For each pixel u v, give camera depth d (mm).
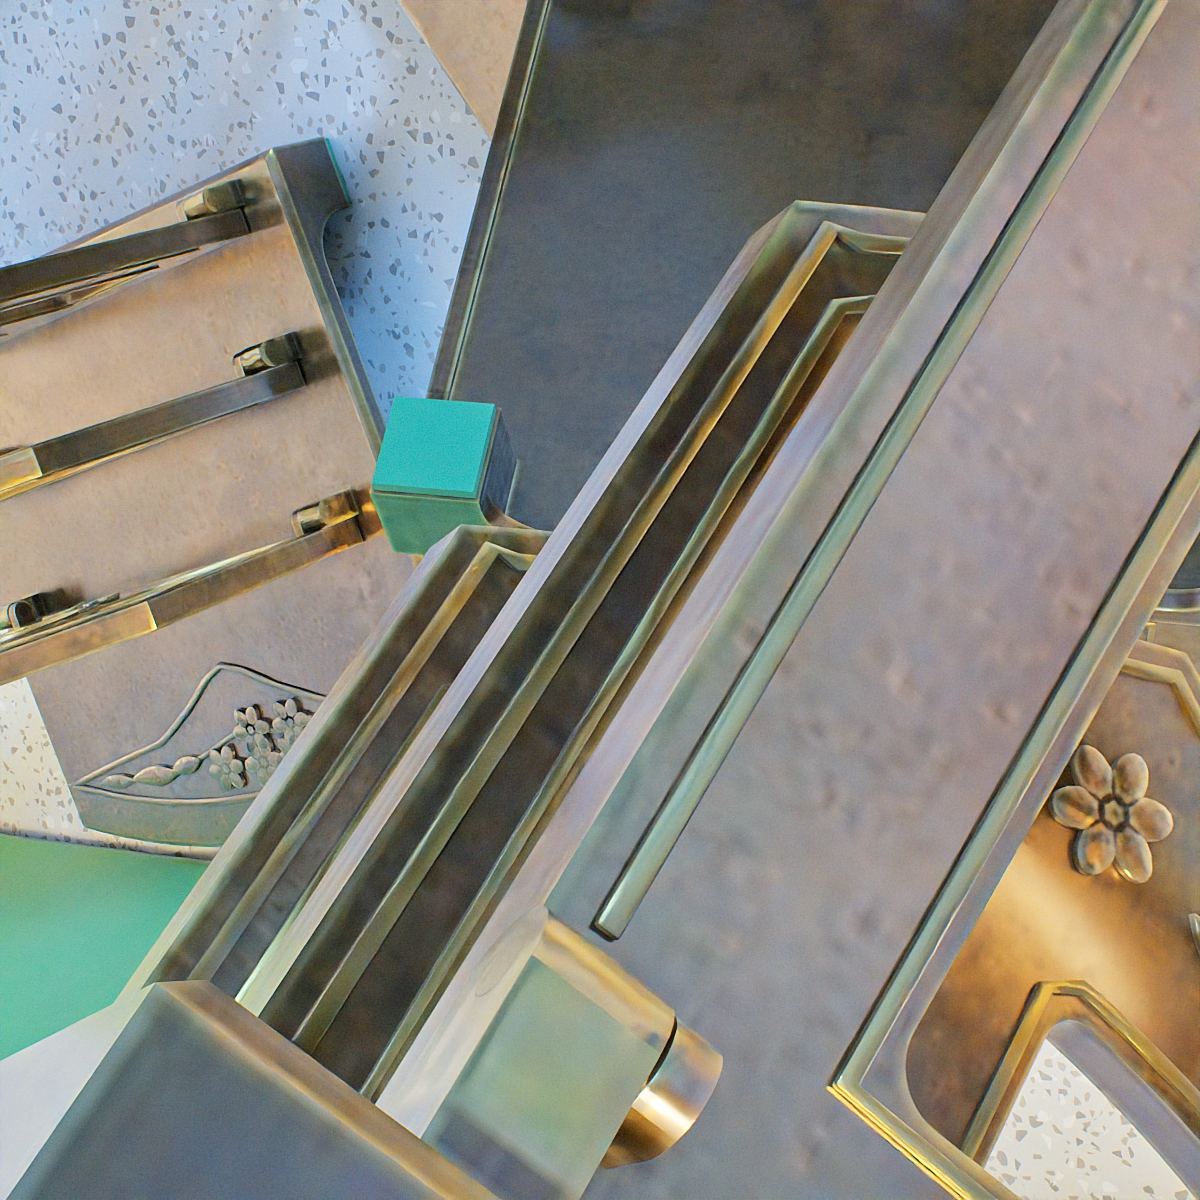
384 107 479
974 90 356
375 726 157
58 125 529
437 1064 84
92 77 519
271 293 483
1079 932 176
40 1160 72
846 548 100
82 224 533
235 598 512
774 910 94
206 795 534
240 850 151
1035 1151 462
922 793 99
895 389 104
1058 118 112
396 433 324
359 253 492
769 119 359
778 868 95
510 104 366
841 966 95
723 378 137
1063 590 105
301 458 491
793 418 139
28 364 528
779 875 95
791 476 102
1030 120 111
